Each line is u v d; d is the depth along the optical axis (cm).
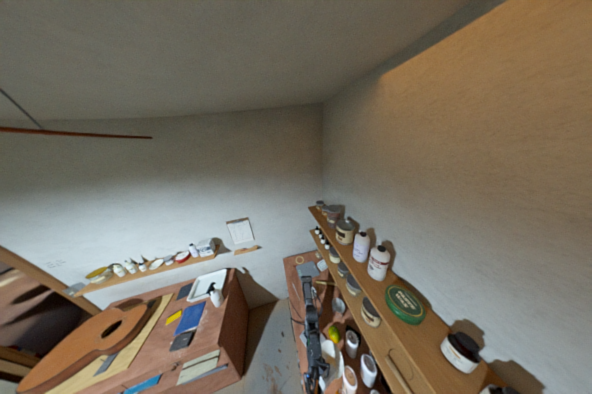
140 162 100.5
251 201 128.2
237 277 165.2
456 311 47.5
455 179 40.2
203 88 54.1
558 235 30.0
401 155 53.0
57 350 108.4
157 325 118.7
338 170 100.0
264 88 61.1
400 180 55.1
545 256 31.6
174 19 26.0
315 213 121.5
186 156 103.6
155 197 111.7
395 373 60.5
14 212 102.0
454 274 45.3
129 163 99.7
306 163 122.7
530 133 30.2
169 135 96.8
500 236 35.5
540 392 38.1
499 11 32.2
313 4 26.1
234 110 94.9
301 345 95.1
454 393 40.1
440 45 39.8
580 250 28.9
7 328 236.7
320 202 121.7
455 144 39.1
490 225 36.4
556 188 29.2
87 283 131.8
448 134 40.0
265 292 186.3
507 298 37.3
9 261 112.3
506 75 31.7
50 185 98.5
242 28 28.7
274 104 92.1
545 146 29.3
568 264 30.1
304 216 146.7
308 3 25.8
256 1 24.2
